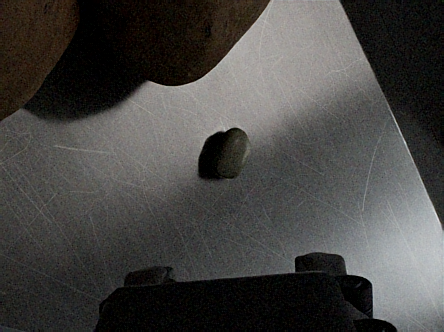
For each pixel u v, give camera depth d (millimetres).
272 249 389
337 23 427
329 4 425
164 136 356
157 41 297
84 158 332
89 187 332
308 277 98
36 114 320
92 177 334
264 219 387
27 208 315
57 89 327
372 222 432
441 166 1853
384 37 1766
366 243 428
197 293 96
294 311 88
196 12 293
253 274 381
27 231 314
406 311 444
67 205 326
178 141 361
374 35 1746
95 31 339
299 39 410
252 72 389
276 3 402
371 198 433
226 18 302
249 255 380
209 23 296
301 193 402
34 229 316
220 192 372
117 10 301
